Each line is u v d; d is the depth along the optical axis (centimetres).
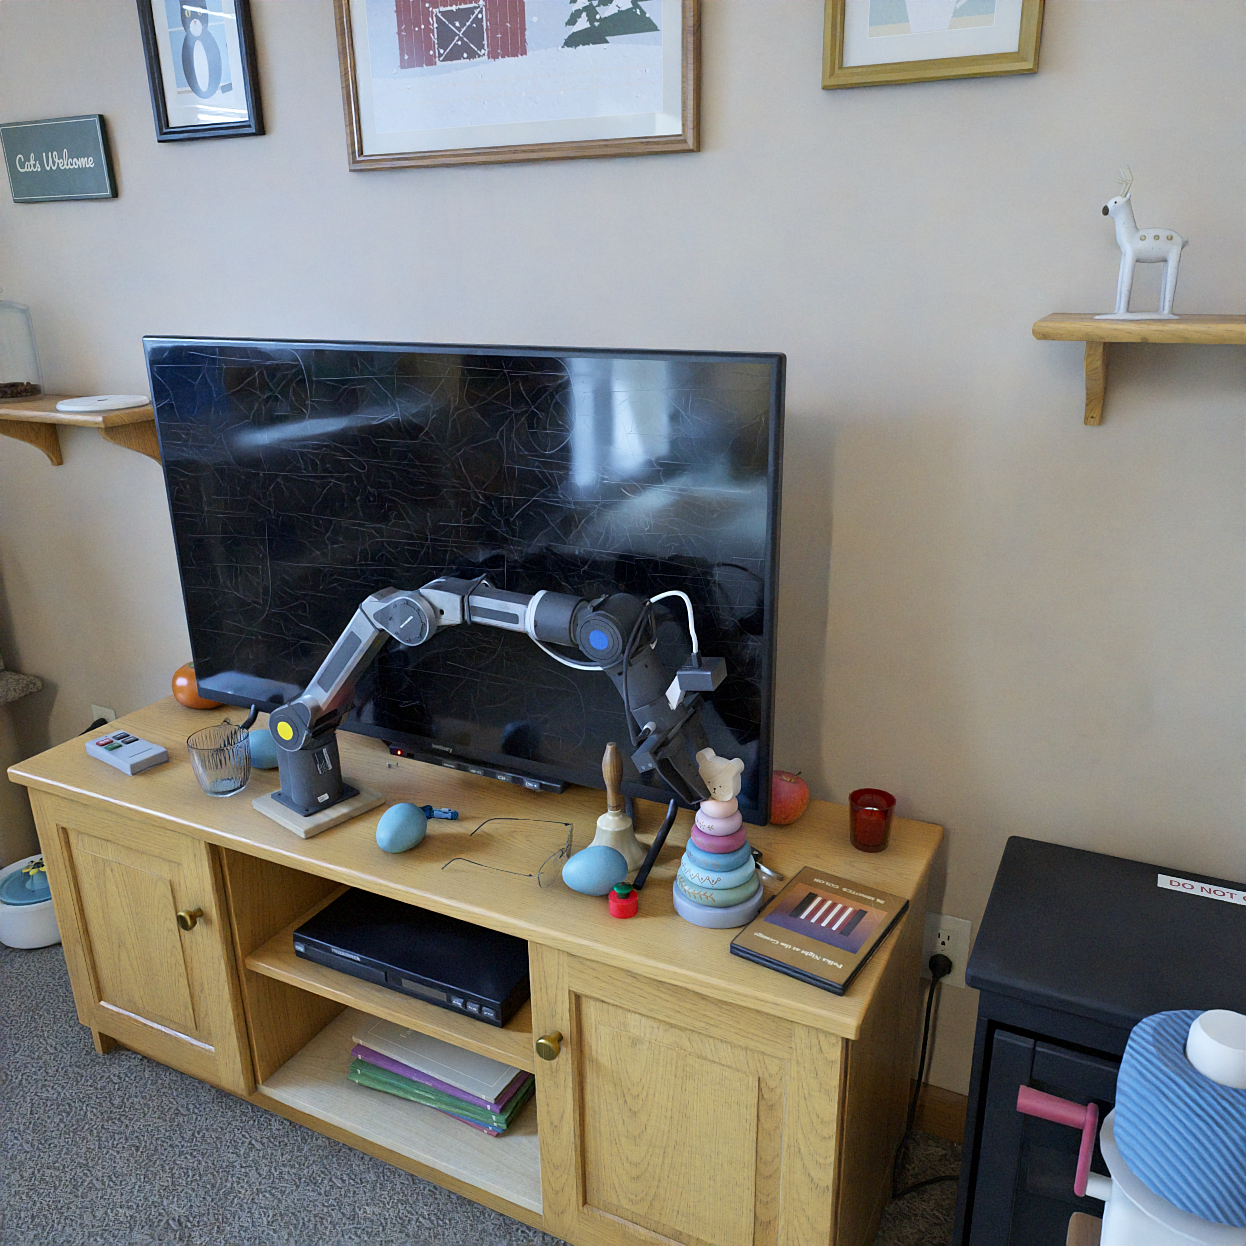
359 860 138.4
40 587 228.2
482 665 144.9
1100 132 117.3
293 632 159.4
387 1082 162.7
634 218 144.2
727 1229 127.2
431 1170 157.8
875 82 124.0
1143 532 127.5
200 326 185.3
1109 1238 56.4
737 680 127.8
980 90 121.3
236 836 144.8
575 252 149.6
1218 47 110.5
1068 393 126.6
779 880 131.9
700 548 124.8
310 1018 174.3
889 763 151.4
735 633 126.0
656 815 148.1
